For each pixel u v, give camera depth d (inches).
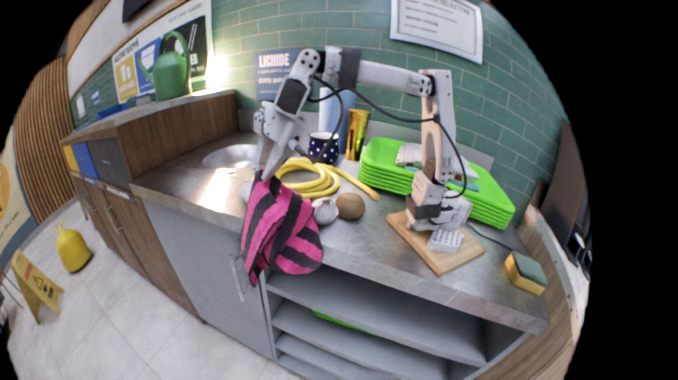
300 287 20.36
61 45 41.19
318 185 17.97
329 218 13.67
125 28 30.87
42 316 38.78
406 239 13.25
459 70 17.25
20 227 58.04
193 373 37.18
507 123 17.04
